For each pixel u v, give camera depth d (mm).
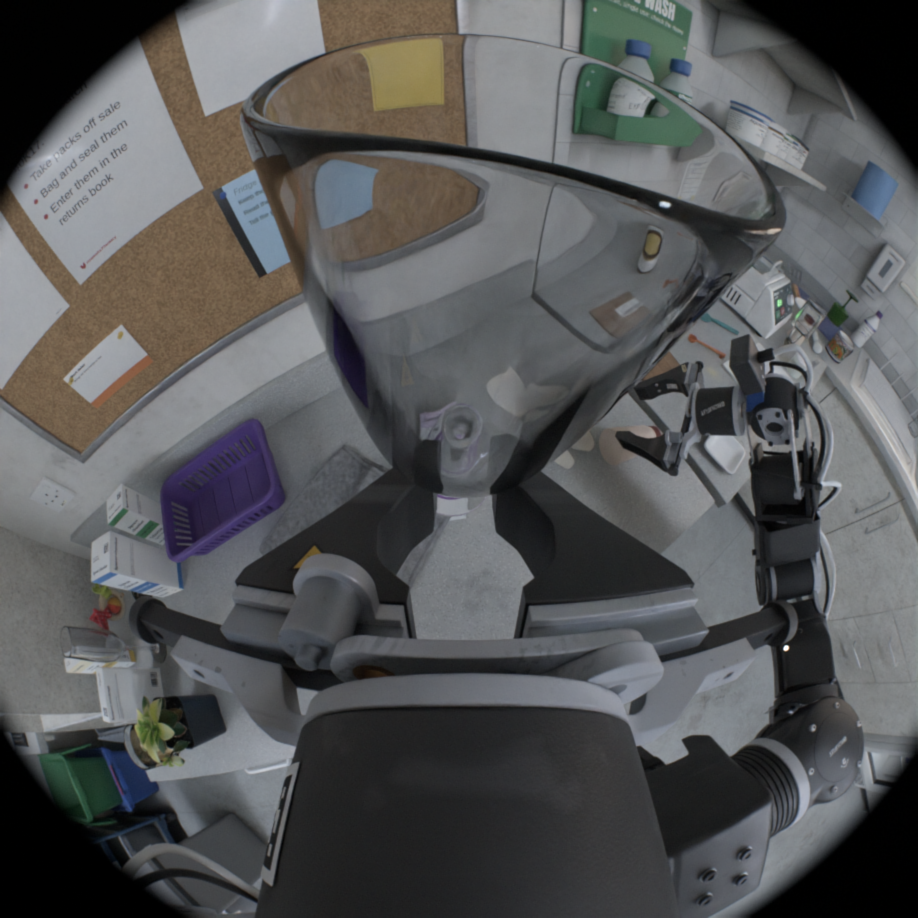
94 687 312
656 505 488
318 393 602
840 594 771
